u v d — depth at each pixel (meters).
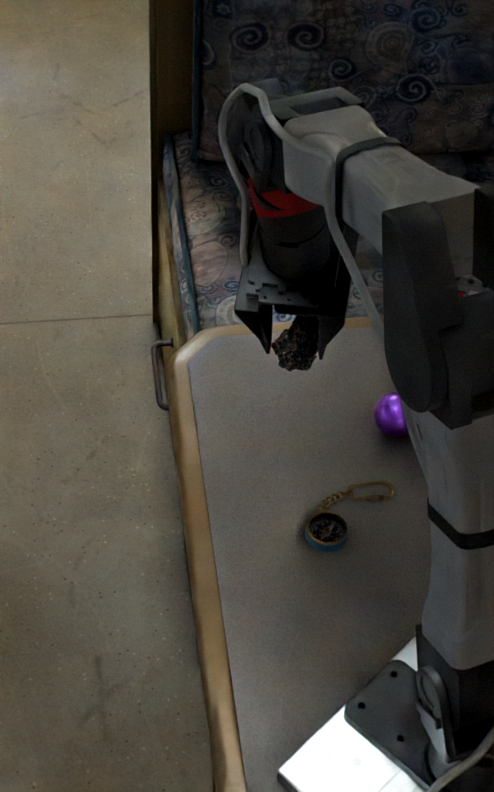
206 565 1.164
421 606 1.144
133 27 2.940
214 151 1.927
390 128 1.930
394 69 1.850
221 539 1.181
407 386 0.825
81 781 1.762
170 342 1.972
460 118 1.923
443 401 0.810
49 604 1.941
